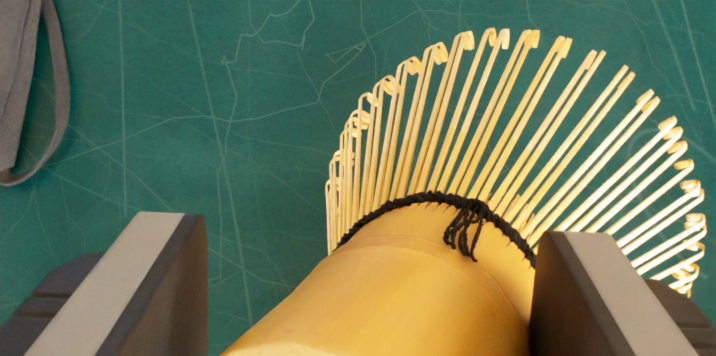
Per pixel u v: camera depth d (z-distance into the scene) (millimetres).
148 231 87
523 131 269
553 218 116
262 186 279
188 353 90
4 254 288
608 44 271
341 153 155
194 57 294
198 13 298
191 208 281
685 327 82
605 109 136
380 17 288
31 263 286
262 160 281
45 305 79
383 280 87
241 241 275
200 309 96
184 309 87
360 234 109
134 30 301
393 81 165
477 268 96
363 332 75
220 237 277
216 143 285
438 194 112
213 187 281
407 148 128
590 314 74
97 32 303
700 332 80
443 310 85
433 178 117
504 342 91
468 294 91
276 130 283
